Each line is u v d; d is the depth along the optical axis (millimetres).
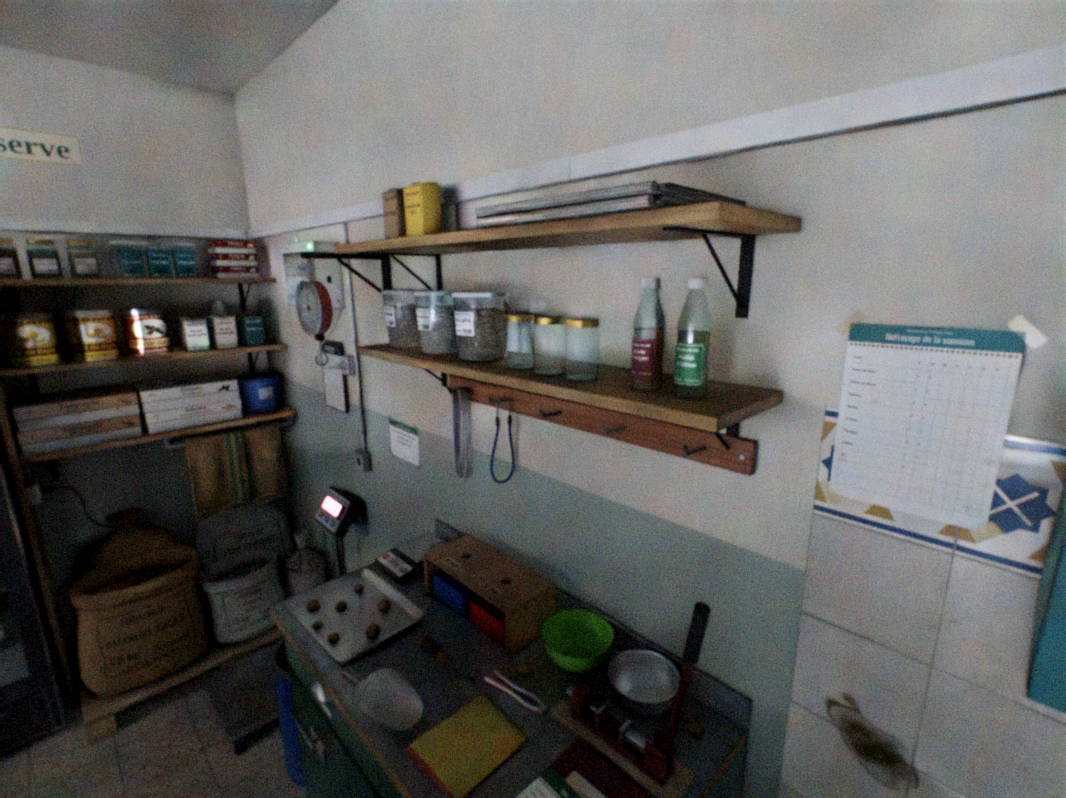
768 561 1015
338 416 2427
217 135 2702
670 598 1202
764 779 1102
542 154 1260
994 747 795
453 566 1474
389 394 2028
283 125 2335
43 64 2226
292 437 2955
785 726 1046
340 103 1929
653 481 1183
